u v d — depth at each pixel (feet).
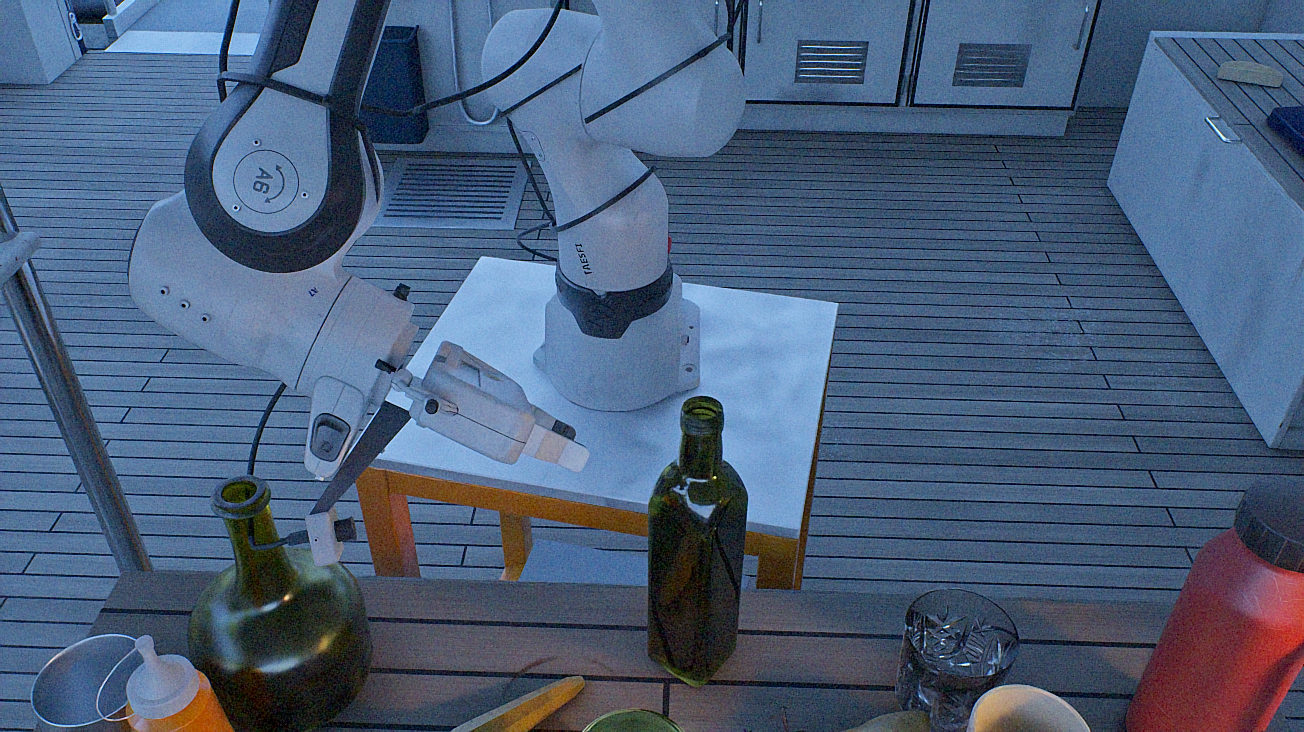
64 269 8.994
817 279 8.949
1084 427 7.489
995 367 8.021
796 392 3.854
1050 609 3.111
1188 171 8.609
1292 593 2.222
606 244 3.417
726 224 9.648
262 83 1.992
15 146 10.768
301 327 2.322
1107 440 7.383
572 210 3.391
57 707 2.581
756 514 3.375
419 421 2.222
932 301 8.704
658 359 3.734
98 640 2.597
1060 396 7.756
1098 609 3.112
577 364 3.732
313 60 2.025
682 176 10.359
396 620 3.065
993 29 10.234
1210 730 2.466
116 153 10.662
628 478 3.499
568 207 3.395
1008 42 10.304
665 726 2.451
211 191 1.997
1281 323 7.214
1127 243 9.435
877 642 3.015
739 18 10.319
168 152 10.686
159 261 2.271
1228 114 8.037
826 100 10.722
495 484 3.520
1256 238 7.559
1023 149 10.860
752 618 3.078
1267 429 7.349
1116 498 6.940
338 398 2.361
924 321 8.482
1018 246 9.383
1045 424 7.512
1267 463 7.211
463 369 2.608
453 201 9.917
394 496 3.724
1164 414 7.605
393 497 3.717
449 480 3.573
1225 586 2.291
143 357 8.050
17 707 5.661
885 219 9.737
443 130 10.419
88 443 3.483
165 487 6.963
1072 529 6.721
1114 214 9.835
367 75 2.103
